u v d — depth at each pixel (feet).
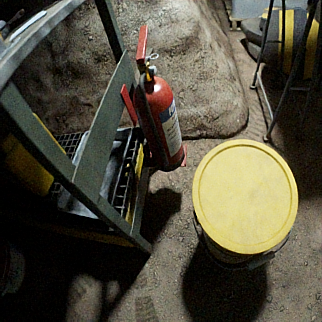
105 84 3.567
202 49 3.270
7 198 2.729
